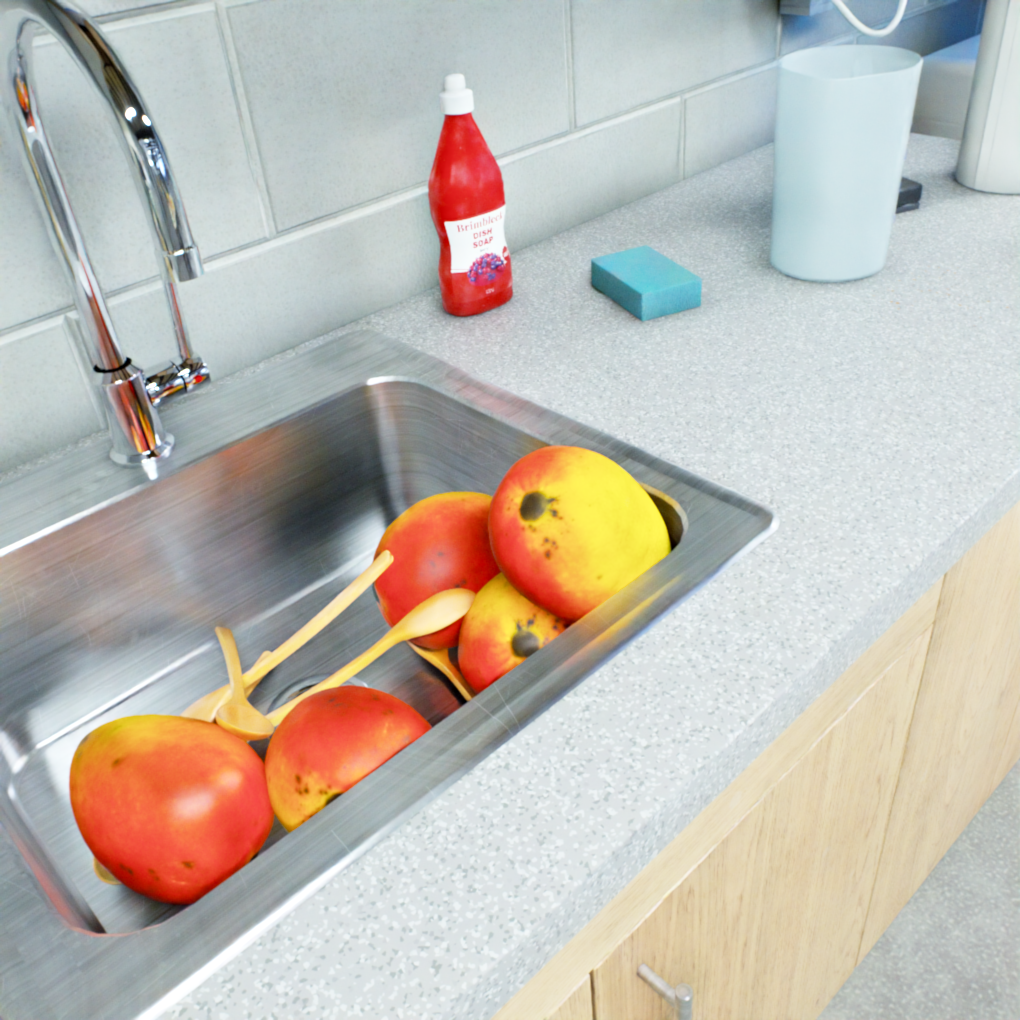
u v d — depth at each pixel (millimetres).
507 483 674
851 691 774
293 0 847
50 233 711
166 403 816
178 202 566
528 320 988
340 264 984
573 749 538
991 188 1176
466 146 918
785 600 623
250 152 879
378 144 962
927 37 1605
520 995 568
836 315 944
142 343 872
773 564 652
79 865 705
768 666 578
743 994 894
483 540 799
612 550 642
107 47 537
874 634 634
